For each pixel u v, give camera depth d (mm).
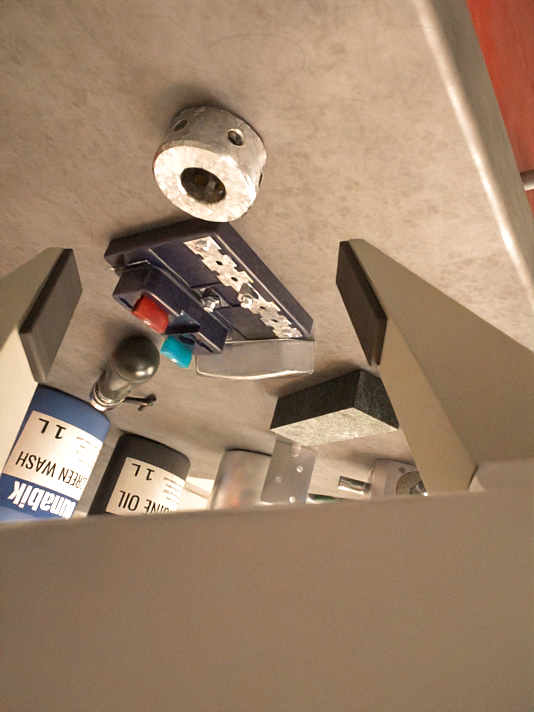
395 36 128
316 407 325
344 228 196
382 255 106
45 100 180
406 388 80
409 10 122
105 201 223
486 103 156
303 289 242
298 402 350
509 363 74
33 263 101
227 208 176
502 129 172
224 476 543
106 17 145
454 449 63
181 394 438
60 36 155
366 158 164
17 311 86
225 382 383
